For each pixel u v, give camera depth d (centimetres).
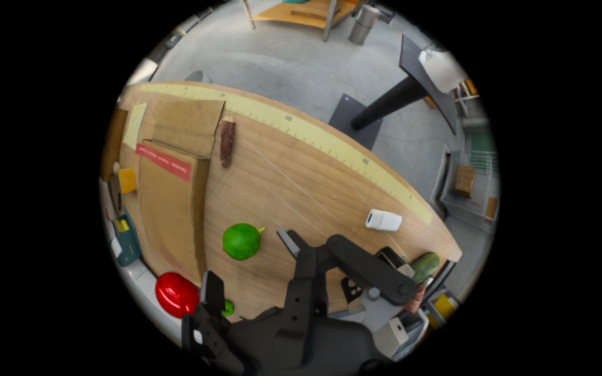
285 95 91.8
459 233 73.4
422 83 16.6
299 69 86.6
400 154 100.5
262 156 13.3
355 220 14.6
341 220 14.6
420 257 16.8
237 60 81.4
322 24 55.2
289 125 12.7
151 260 17.9
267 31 72.2
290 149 13.2
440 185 106.6
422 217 14.9
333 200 14.1
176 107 10.9
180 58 66.7
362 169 13.5
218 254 15.5
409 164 102.2
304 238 14.9
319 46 79.8
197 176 11.5
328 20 44.7
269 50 80.5
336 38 75.8
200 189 12.6
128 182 10.7
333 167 13.5
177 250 12.8
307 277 5.4
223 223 14.6
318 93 91.6
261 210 14.3
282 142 13.0
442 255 17.9
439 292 33.0
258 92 90.6
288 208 14.2
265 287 16.7
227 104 12.0
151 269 19.4
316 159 13.4
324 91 91.2
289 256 15.4
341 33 72.9
